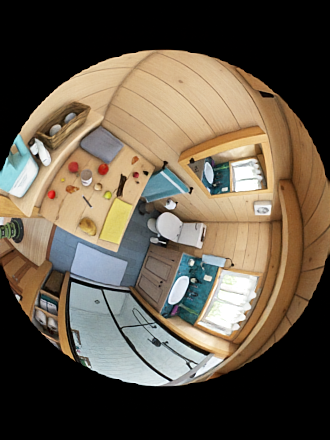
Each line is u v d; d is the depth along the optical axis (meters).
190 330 0.813
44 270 0.538
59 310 0.280
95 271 1.245
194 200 1.251
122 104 0.351
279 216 0.717
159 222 1.491
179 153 0.688
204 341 0.545
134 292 1.421
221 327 0.725
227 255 1.221
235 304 0.832
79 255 1.113
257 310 0.497
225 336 0.529
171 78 0.162
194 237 1.561
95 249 1.289
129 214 0.757
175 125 0.473
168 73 0.127
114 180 0.678
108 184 0.651
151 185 1.078
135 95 0.288
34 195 0.133
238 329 0.463
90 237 0.570
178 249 1.910
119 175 0.700
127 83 0.190
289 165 0.255
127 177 0.742
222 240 1.378
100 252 1.325
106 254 1.401
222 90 0.151
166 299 1.076
